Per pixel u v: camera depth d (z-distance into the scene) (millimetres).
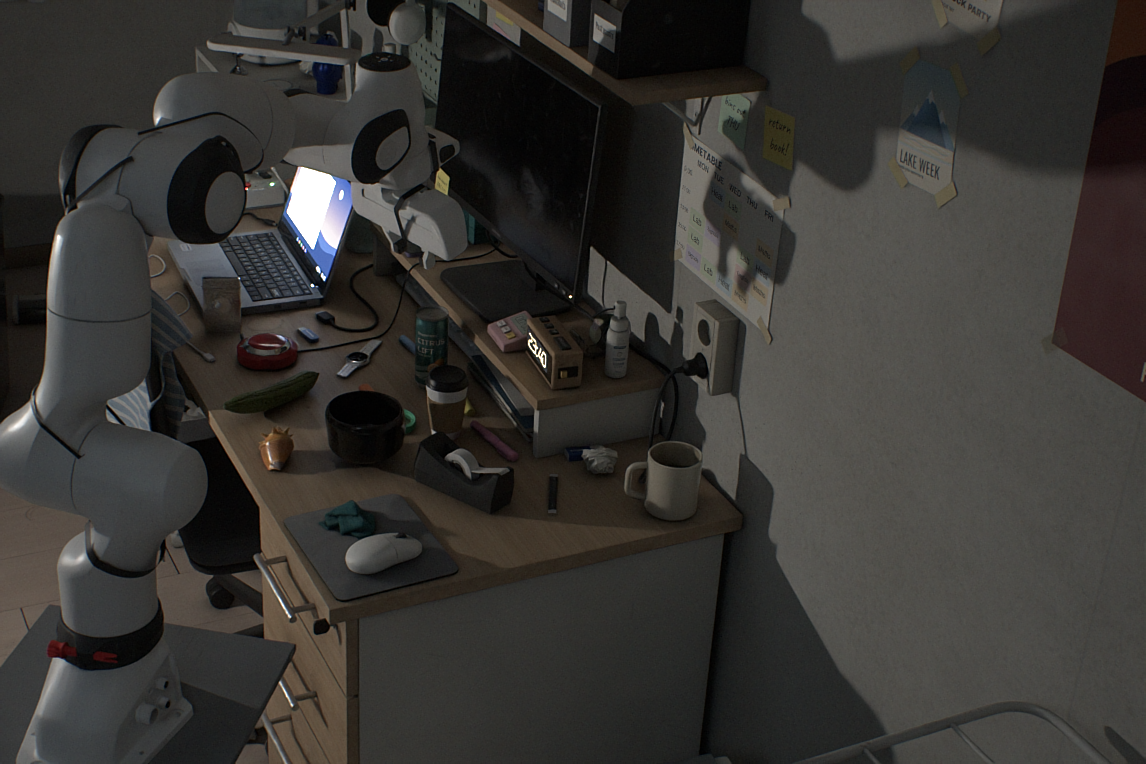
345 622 2344
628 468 2525
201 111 1926
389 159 2252
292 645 2249
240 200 1899
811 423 2376
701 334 2549
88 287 1841
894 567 2254
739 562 2626
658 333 2737
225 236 1906
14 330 4521
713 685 2771
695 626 2642
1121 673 1893
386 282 3195
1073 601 1945
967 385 2051
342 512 2473
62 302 1853
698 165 2531
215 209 1869
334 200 3108
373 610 2338
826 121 2221
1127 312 1789
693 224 2573
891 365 2183
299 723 2673
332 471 2610
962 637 2145
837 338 2283
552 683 2564
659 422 2786
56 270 1851
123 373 1886
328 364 2905
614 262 2834
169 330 2765
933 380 2110
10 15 4533
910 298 2124
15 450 1934
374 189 2422
